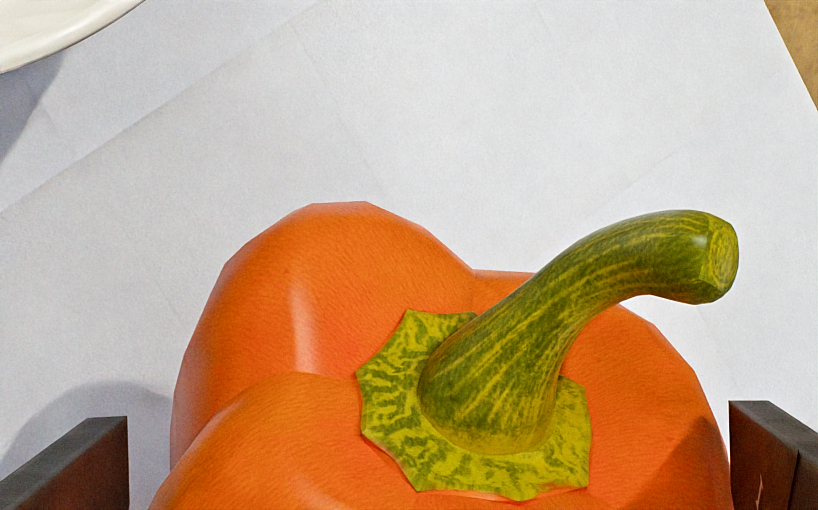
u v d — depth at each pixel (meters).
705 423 0.229
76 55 0.304
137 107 0.309
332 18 0.324
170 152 0.312
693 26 0.357
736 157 0.363
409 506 0.209
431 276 0.234
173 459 0.240
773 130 0.366
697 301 0.203
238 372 0.227
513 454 0.216
